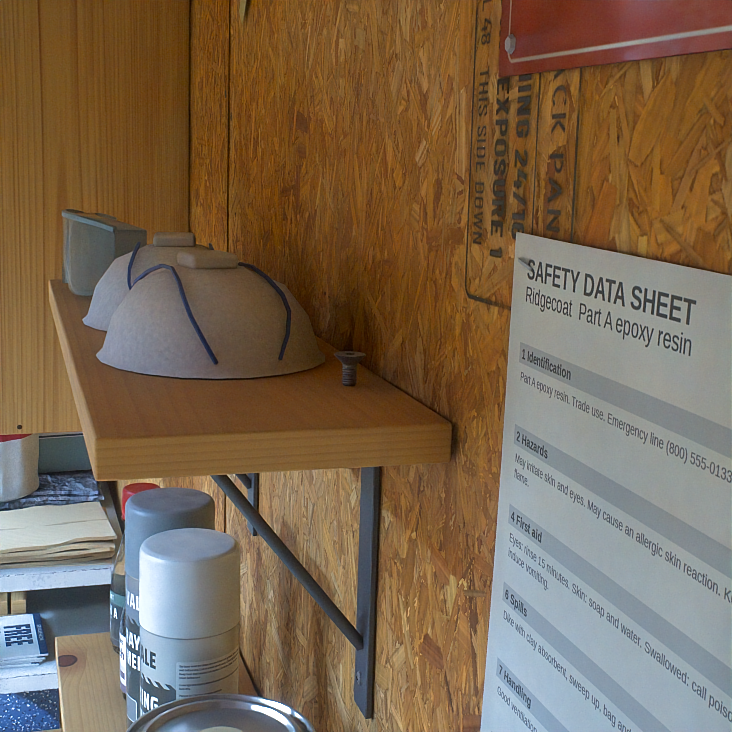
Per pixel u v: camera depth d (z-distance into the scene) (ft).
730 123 1.046
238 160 3.282
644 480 1.189
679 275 1.122
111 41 3.977
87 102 3.991
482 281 1.604
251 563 3.240
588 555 1.306
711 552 1.076
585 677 1.318
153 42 4.019
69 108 3.977
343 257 2.271
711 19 1.054
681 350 1.121
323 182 2.402
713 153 1.072
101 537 6.273
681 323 1.120
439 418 1.721
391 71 1.961
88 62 3.968
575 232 1.337
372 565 2.093
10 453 6.805
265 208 2.951
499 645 1.544
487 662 1.582
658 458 1.163
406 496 1.939
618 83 1.235
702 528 1.090
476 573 1.651
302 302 2.600
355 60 2.161
